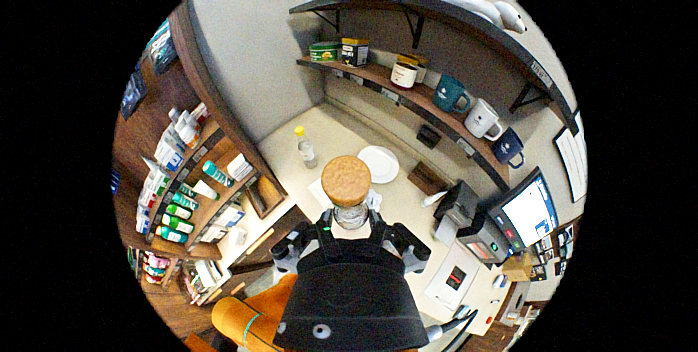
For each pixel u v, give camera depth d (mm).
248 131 606
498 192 360
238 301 142
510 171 275
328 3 188
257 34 283
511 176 276
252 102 520
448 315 272
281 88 597
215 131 249
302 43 471
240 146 339
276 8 226
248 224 641
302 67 591
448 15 89
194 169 392
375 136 747
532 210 151
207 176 457
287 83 602
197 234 313
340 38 454
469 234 395
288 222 826
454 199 447
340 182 80
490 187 392
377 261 85
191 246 278
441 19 139
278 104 655
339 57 449
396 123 633
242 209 657
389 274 52
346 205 83
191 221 332
